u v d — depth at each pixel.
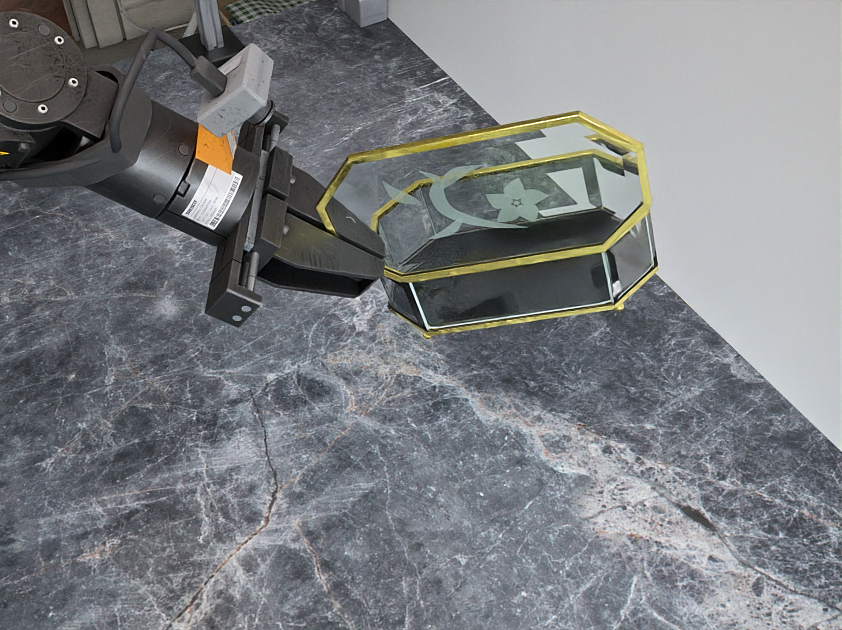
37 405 0.823
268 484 0.774
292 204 0.589
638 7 0.801
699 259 0.858
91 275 0.920
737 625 0.700
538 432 0.807
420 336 0.873
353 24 1.192
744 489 0.773
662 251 0.901
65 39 0.509
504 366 0.852
